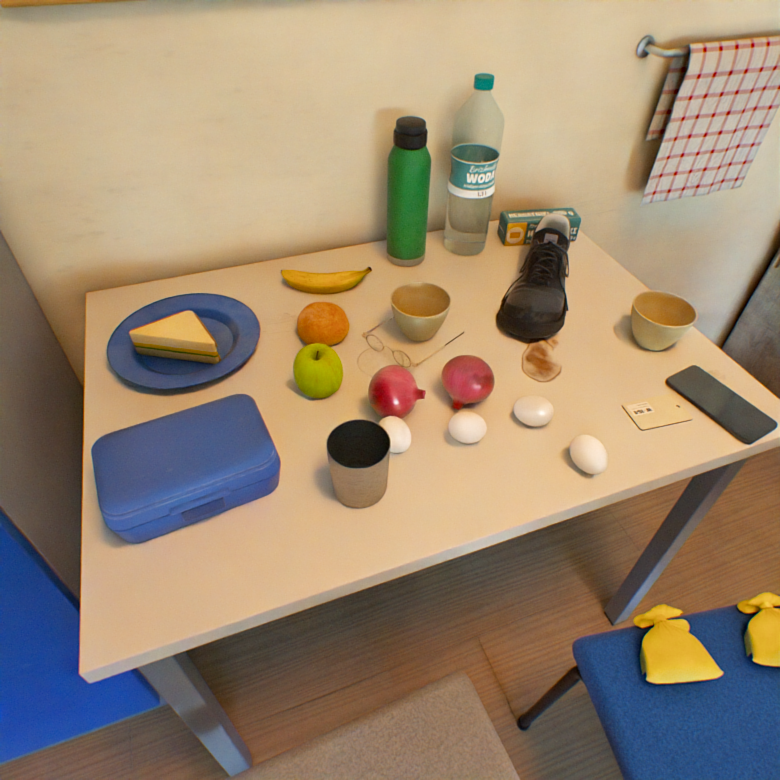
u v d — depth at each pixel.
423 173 0.980
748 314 1.785
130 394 0.849
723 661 0.845
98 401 0.837
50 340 1.025
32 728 1.030
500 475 0.754
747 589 1.428
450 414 0.831
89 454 0.767
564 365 0.912
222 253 1.075
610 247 1.439
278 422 0.814
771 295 1.696
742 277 1.734
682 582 1.438
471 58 0.992
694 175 1.268
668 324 0.956
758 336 1.770
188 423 0.711
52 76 0.801
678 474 0.772
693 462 0.776
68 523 0.884
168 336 0.867
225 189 0.995
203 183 0.975
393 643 1.317
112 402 0.836
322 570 0.654
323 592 0.637
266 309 1.004
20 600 0.772
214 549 0.670
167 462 0.667
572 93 1.108
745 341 1.818
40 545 0.759
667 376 0.898
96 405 0.832
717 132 1.207
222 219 1.030
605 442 0.799
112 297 1.021
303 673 1.267
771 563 1.480
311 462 0.764
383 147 1.046
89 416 0.816
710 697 0.809
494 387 0.873
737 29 1.141
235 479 0.667
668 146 1.185
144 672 0.679
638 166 1.291
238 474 0.665
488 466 0.765
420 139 0.946
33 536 0.744
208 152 0.944
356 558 0.665
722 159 1.261
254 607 0.621
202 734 0.883
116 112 0.858
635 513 1.581
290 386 0.867
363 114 0.992
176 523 0.673
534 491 0.737
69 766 1.135
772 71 1.152
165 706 1.215
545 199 1.261
